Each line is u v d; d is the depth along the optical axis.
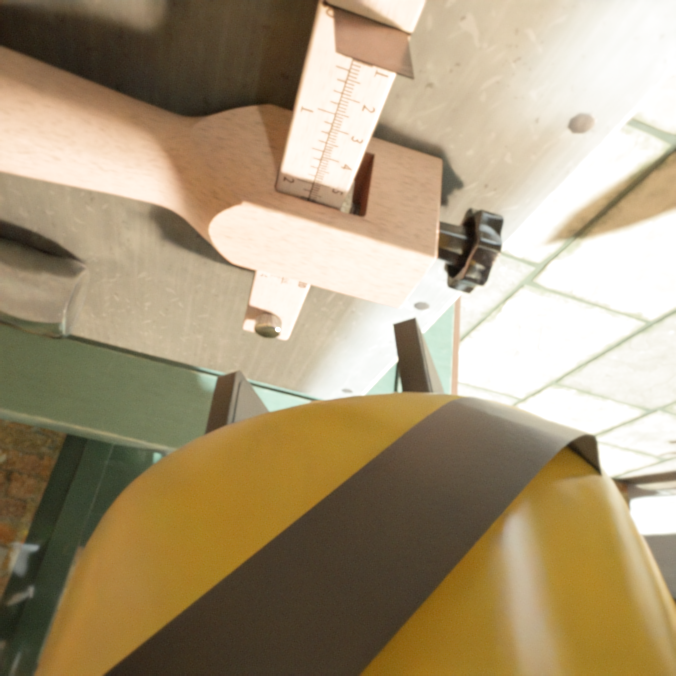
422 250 0.164
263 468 0.057
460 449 0.051
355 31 0.114
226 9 0.151
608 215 1.325
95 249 0.259
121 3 0.154
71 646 0.054
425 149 0.183
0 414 0.715
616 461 2.687
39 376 0.732
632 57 0.147
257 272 0.204
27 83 0.152
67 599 0.063
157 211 0.229
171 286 0.278
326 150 0.150
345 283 0.181
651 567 0.054
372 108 0.137
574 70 0.152
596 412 2.255
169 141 0.160
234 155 0.161
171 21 0.157
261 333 0.230
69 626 0.057
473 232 0.185
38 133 0.154
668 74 0.152
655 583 0.052
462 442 0.051
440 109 0.169
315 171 0.157
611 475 2.868
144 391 0.765
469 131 0.174
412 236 0.165
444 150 0.182
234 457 0.060
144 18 0.157
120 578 0.055
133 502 0.065
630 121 1.110
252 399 0.100
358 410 0.061
